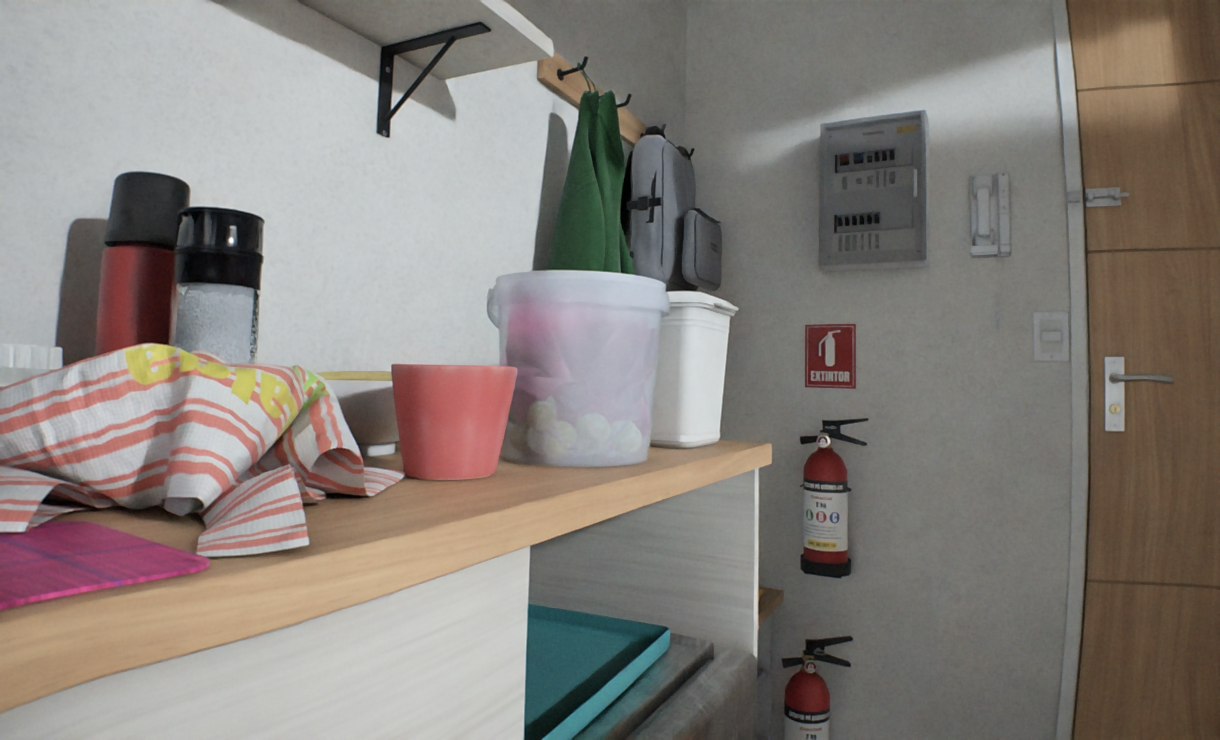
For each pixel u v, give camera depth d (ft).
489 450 2.009
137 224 2.034
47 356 1.752
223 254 1.901
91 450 1.276
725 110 6.899
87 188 2.279
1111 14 5.465
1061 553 5.400
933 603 5.784
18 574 0.848
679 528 3.601
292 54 3.042
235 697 1.032
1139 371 5.254
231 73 2.780
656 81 6.470
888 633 5.917
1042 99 5.688
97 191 2.312
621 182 4.691
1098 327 5.408
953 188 5.950
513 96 4.490
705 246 5.521
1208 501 4.956
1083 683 5.227
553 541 3.919
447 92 3.938
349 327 3.315
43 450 1.248
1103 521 5.286
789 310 6.476
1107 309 5.387
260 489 1.267
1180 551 5.013
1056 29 5.625
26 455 1.243
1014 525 5.568
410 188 3.675
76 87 2.226
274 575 1.036
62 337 2.209
